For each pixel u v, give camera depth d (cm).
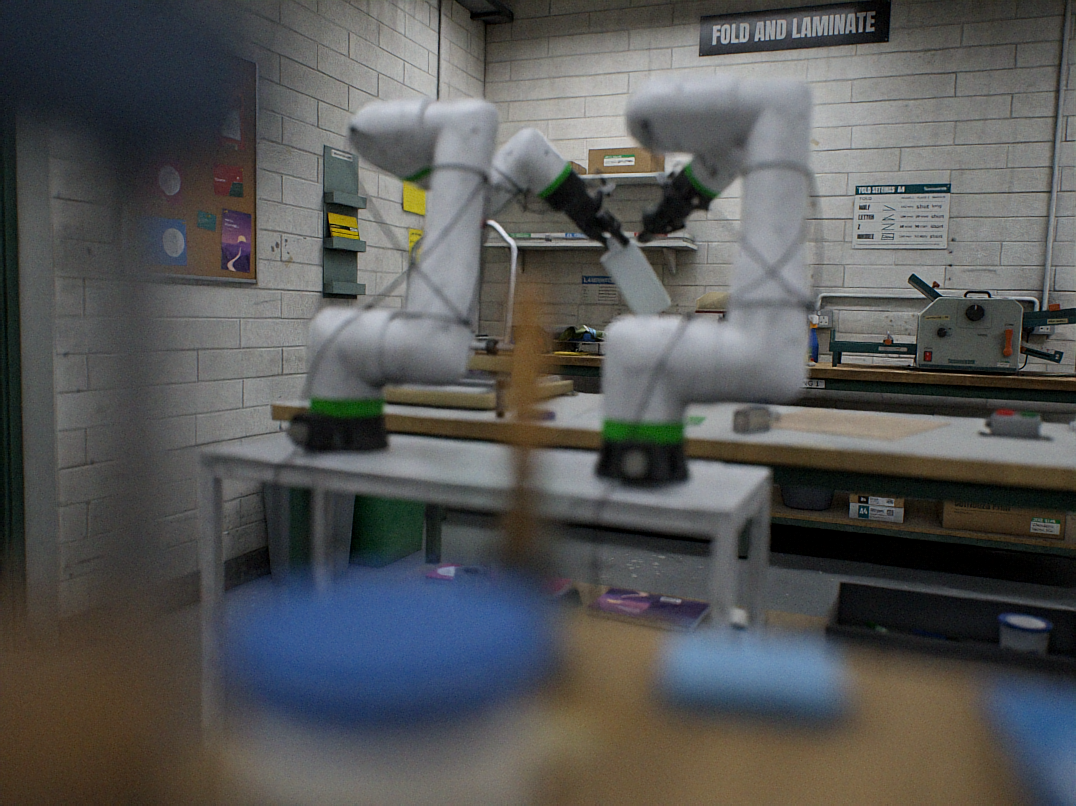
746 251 135.8
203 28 16.3
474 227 154.7
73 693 11.4
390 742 27.1
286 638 30.5
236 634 30.2
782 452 173.1
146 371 17.2
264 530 341.5
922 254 417.9
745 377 131.2
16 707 10.9
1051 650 223.6
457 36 461.5
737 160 181.9
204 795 34.0
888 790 35.8
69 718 11.1
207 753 37.1
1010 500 161.9
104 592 17.4
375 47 391.9
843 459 169.0
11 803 10.5
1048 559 402.1
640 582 348.7
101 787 11.7
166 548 17.8
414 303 150.3
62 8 13.6
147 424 17.3
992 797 35.5
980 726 41.8
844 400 435.7
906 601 235.3
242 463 150.6
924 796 35.4
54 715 11.0
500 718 29.0
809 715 41.3
